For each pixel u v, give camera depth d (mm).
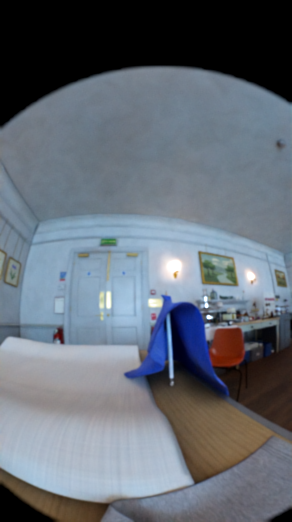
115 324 2421
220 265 3134
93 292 2390
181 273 2863
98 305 2394
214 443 87
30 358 296
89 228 2484
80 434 67
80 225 2407
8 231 1258
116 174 1494
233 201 2084
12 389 110
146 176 1618
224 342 1508
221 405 154
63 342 2112
